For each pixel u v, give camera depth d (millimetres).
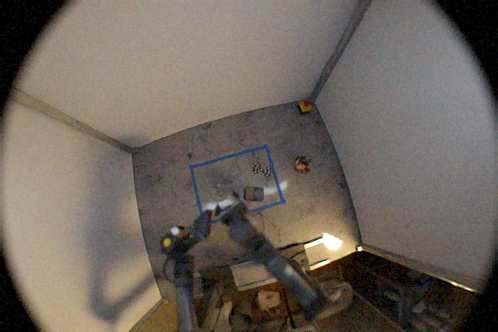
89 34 221
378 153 548
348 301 1279
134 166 869
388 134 468
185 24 324
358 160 691
